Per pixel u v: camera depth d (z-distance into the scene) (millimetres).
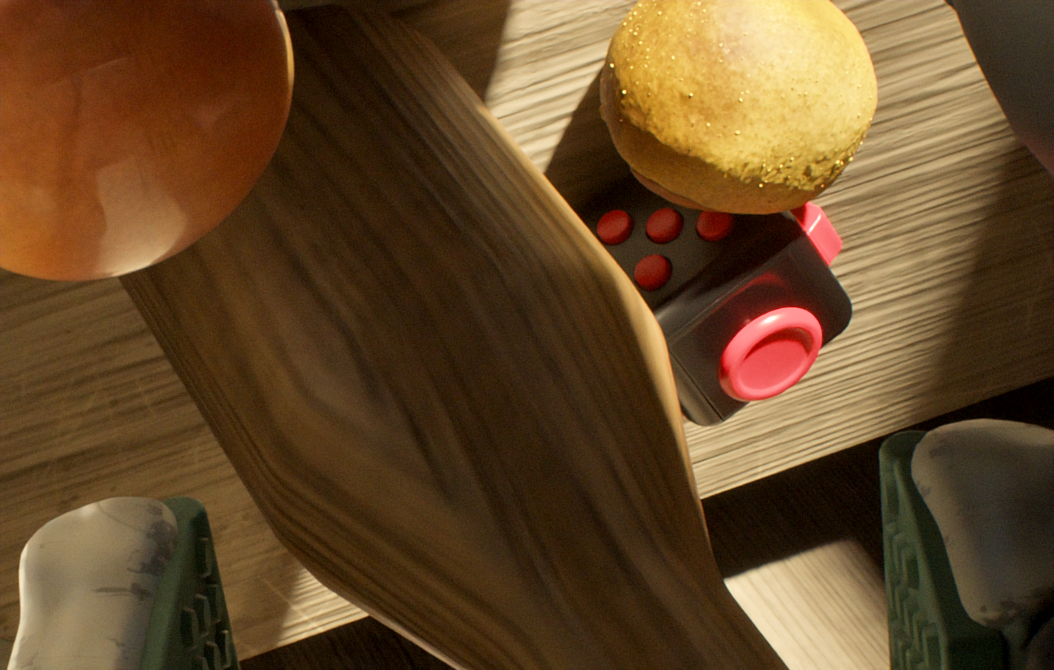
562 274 349
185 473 455
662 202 437
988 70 153
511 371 339
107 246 294
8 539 449
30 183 284
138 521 188
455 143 368
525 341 341
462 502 336
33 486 443
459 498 336
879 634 540
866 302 495
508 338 341
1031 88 148
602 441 336
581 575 328
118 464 447
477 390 339
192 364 377
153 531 187
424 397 340
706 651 317
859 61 404
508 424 336
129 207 291
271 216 364
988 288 506
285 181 366
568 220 364
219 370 367
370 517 344
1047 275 511
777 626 543
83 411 436
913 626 173
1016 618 164
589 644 323
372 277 349
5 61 276
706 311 427
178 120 285
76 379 431
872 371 510
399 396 341
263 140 295
